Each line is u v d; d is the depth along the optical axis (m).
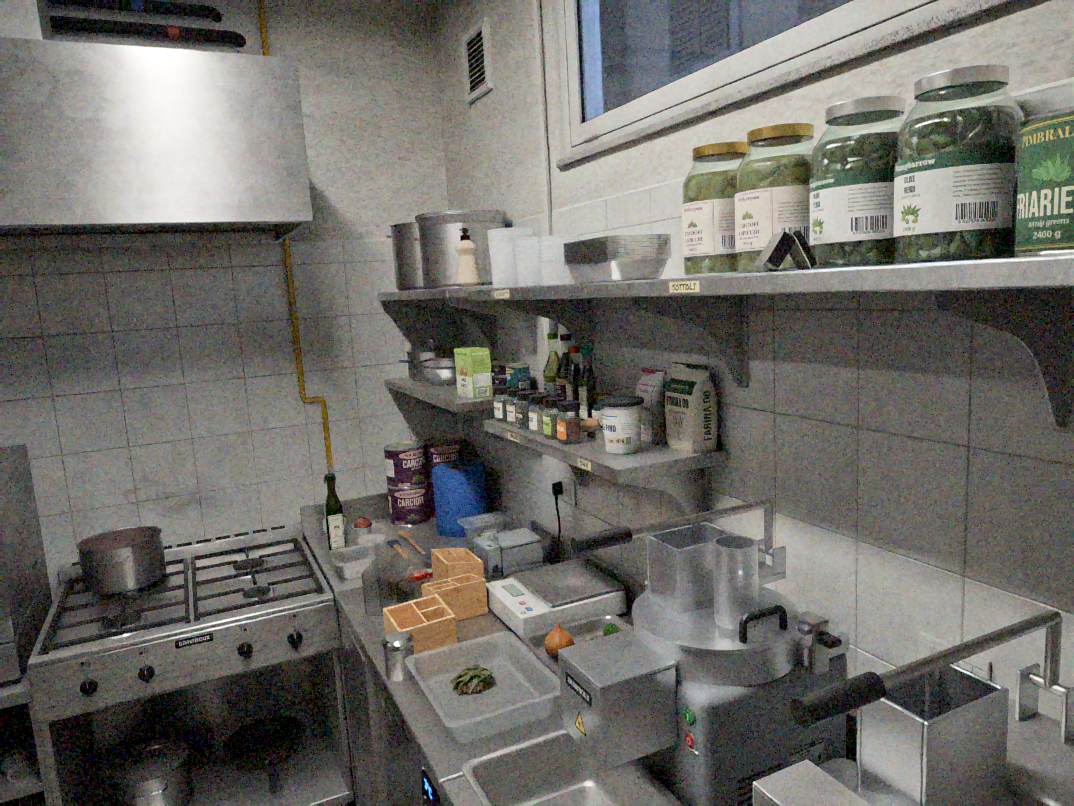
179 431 2.711
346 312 2.917
